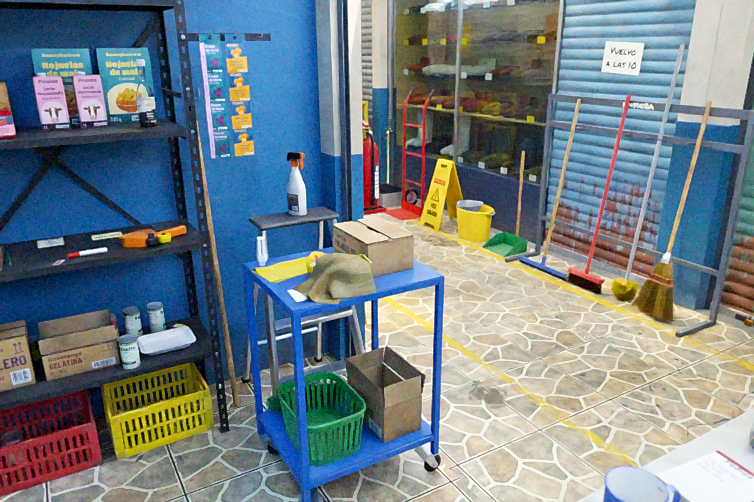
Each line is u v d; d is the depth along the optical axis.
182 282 2.699
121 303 2.586
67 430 2.252
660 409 2.693
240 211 2.743
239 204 2.731
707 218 3.500
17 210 2.285
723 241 3.546
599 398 2.780
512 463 2.352
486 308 3.742
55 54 2.111
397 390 2.125
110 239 2.308
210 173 2.622
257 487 2.234
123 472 2.318
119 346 2.272
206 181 2.623
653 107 3.592
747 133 3.140
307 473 1.953
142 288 2.614
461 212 5.013
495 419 2.630
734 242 3.506
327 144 2.786
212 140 2.136
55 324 2.313
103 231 2.410
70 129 2.115
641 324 3.512
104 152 2.382
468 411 2.689
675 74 3.432
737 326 3.478
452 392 2.837
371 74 6.822
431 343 3.306
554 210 4.231
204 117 2.541
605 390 2.844
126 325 2.521
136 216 2.515
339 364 2.626
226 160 2.642
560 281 4.161
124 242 2.198
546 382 2.915
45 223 2.347
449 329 3.468
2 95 1.992
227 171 2.658
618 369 3.027
